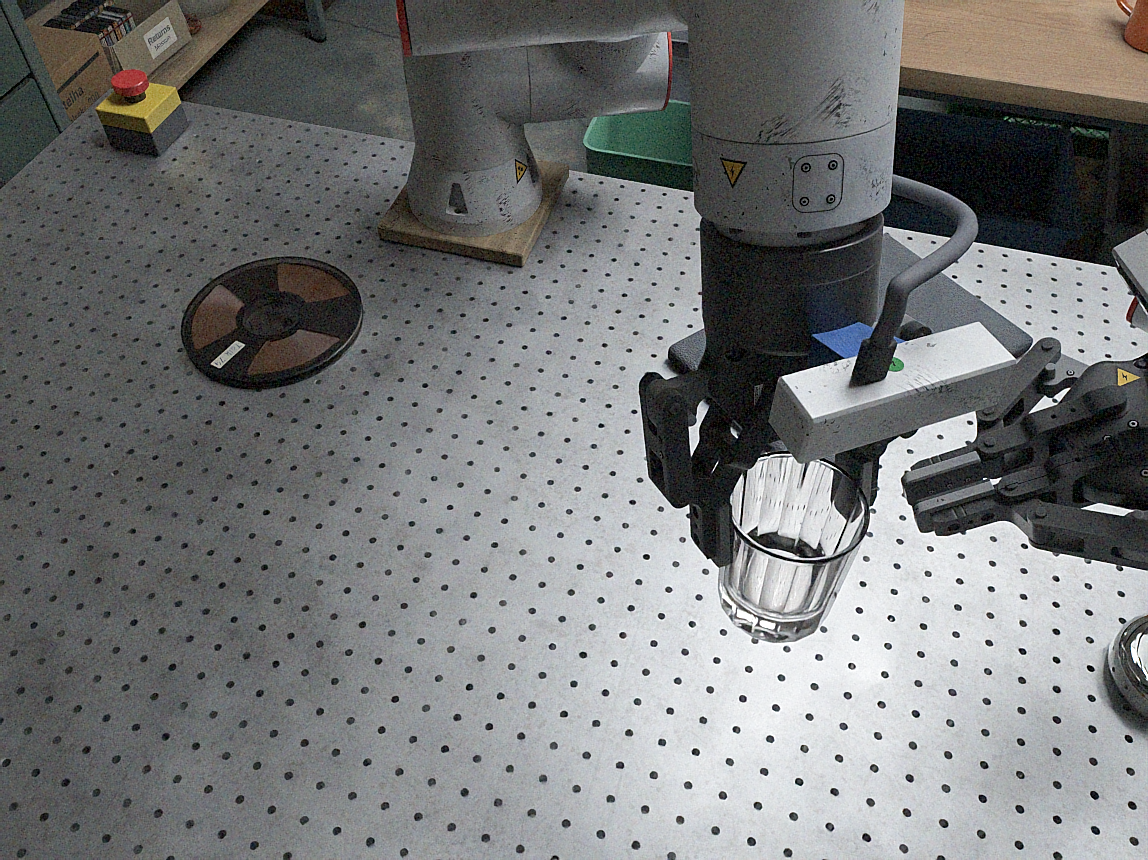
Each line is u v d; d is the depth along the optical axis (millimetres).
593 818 691
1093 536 439
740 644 776
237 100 2704
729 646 775
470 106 961
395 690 753
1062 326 997
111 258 1072
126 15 2449
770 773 711
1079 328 996
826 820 690
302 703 747
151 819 693
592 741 727
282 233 1097
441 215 1051
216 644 779
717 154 378
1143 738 726
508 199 1048
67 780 714
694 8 362
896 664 764
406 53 439
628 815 692
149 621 791
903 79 1324
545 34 438
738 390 433
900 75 1321
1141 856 673
